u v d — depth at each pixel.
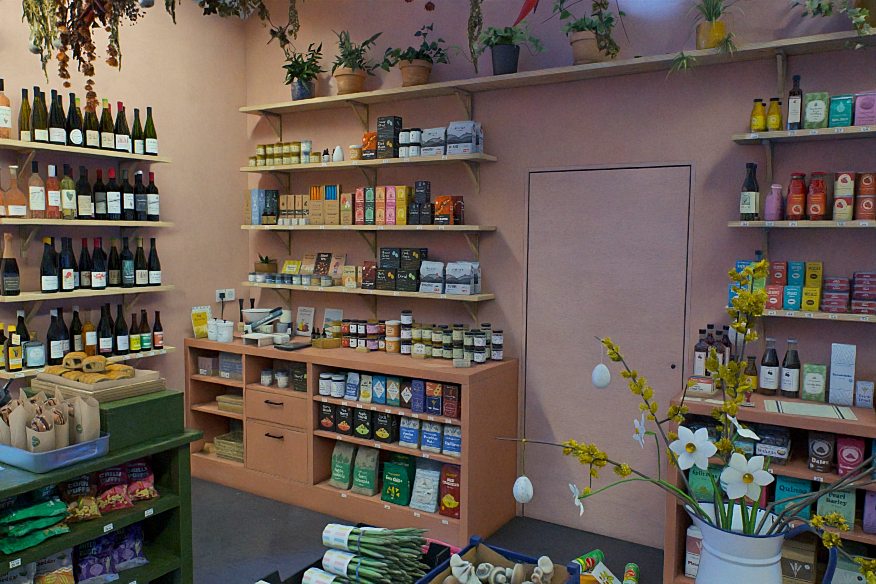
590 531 3.913
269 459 4.372
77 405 2.333
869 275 3.066
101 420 2.422
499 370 3.860
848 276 3.172
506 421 3.971
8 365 3.601
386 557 1.712
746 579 1.389
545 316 3.967
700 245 3.499
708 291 3.494
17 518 2.167
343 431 4.093
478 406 3.669
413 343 4.263
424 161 4.087
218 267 4.946
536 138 3.922
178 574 2.667
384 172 4.487
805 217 3.167
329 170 4.726
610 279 3.754
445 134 4.035
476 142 4.011
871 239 3.116
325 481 4.261
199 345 4.642
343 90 4.362
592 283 3.808
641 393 1.653
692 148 3.488
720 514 1.435
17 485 2.090
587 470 3.897
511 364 3.988
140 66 4.345
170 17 4.510
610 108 3.691
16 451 2.227
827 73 3.162
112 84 4.193
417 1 4.271
